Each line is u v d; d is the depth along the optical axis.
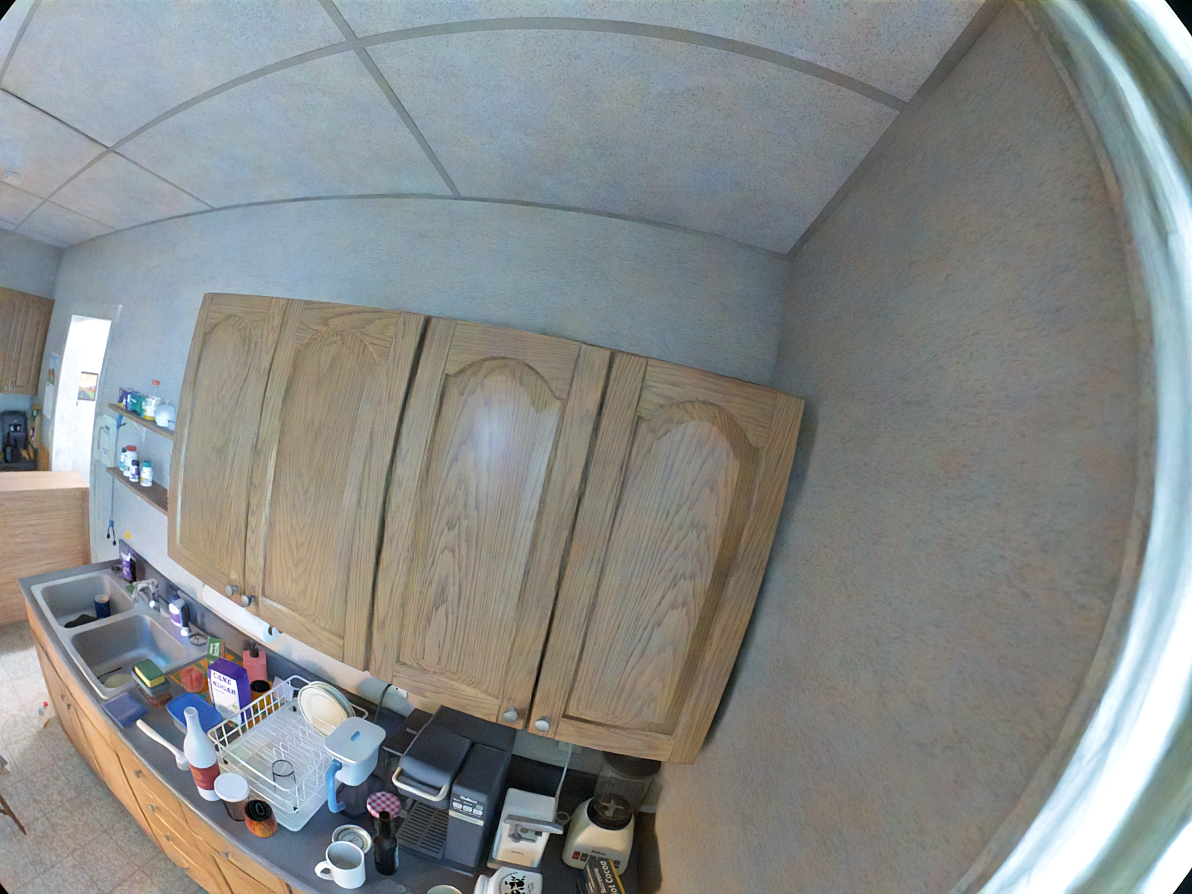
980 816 0.145
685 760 0.690
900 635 0.341
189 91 0.452
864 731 0.334
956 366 0.339
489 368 0.723
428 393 0.726
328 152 0.820
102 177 0.670
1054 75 0.117
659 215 0.960
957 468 0.320
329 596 0.745
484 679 0.720
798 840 0.338
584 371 0.705
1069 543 0.169
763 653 0.659
